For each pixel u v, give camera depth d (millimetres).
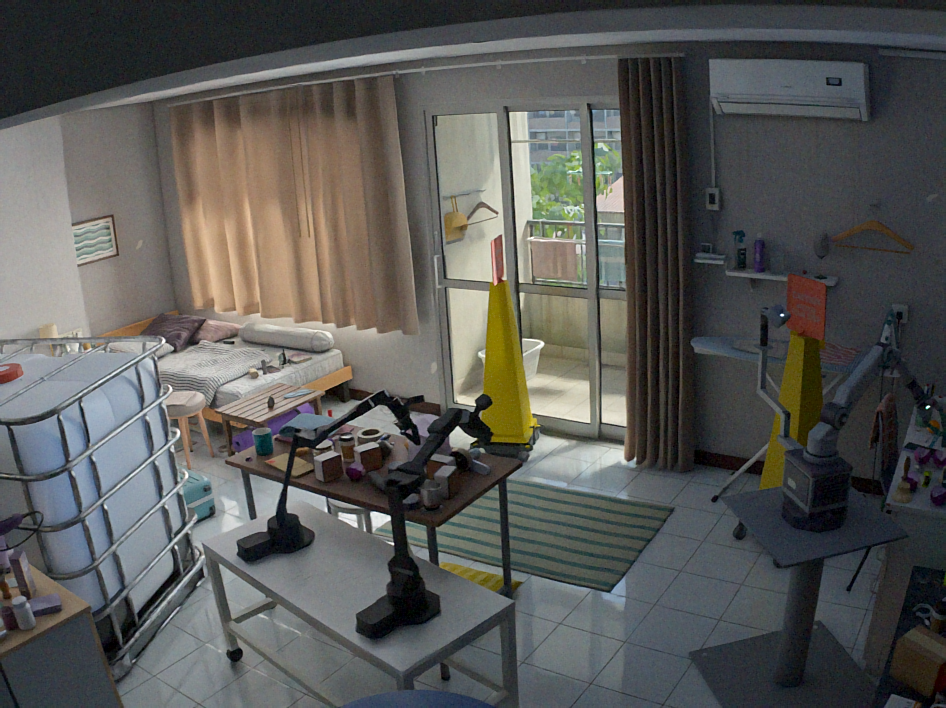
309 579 2823
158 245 6933
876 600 2750
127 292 6732
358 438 3547
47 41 727
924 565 2602
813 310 3459
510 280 5196
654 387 4611
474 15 466
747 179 4150
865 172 3774
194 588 3804
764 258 4153
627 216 4393
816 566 2664
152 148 6716
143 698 3016
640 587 3637
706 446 4738
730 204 4246
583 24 511
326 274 5874
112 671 3082
